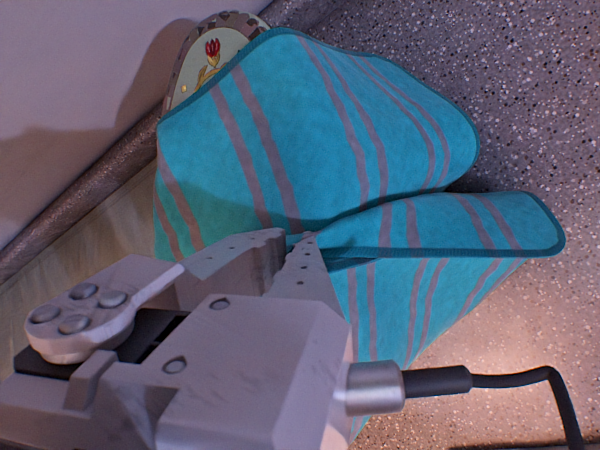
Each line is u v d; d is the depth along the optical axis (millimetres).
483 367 263
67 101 289
